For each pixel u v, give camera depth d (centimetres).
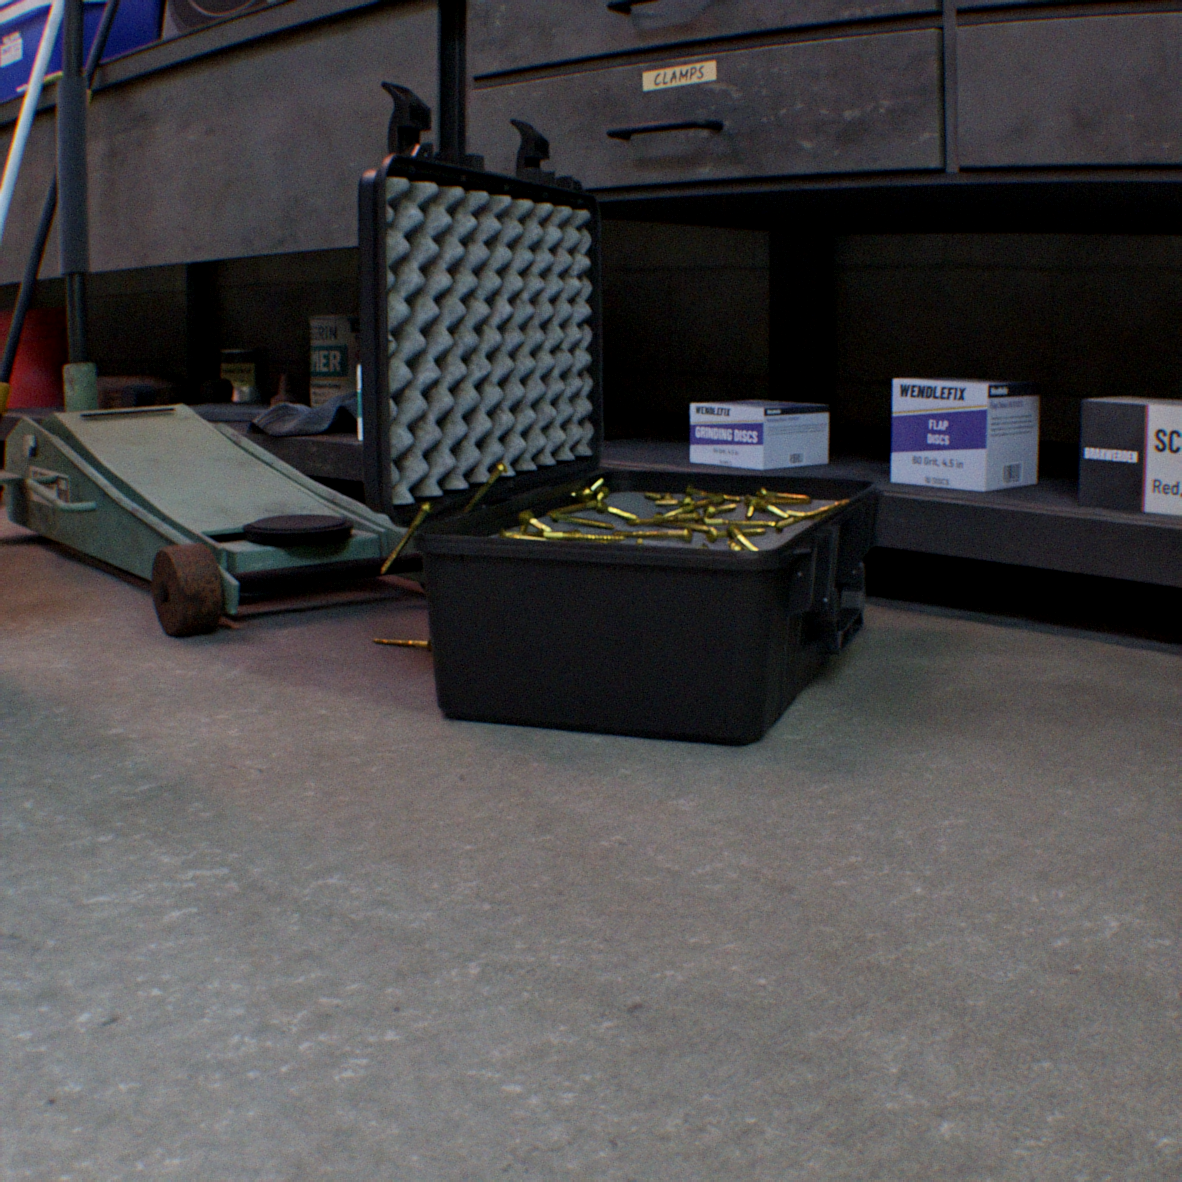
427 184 117.7
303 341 369.5
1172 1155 52.8
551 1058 63.3
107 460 186.2
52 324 329.7
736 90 159.5
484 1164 54.5
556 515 134.9
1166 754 106.7
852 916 78.8
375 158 204.5
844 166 151.3
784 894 82.1
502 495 135.2
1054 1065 61.2
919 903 80.3
